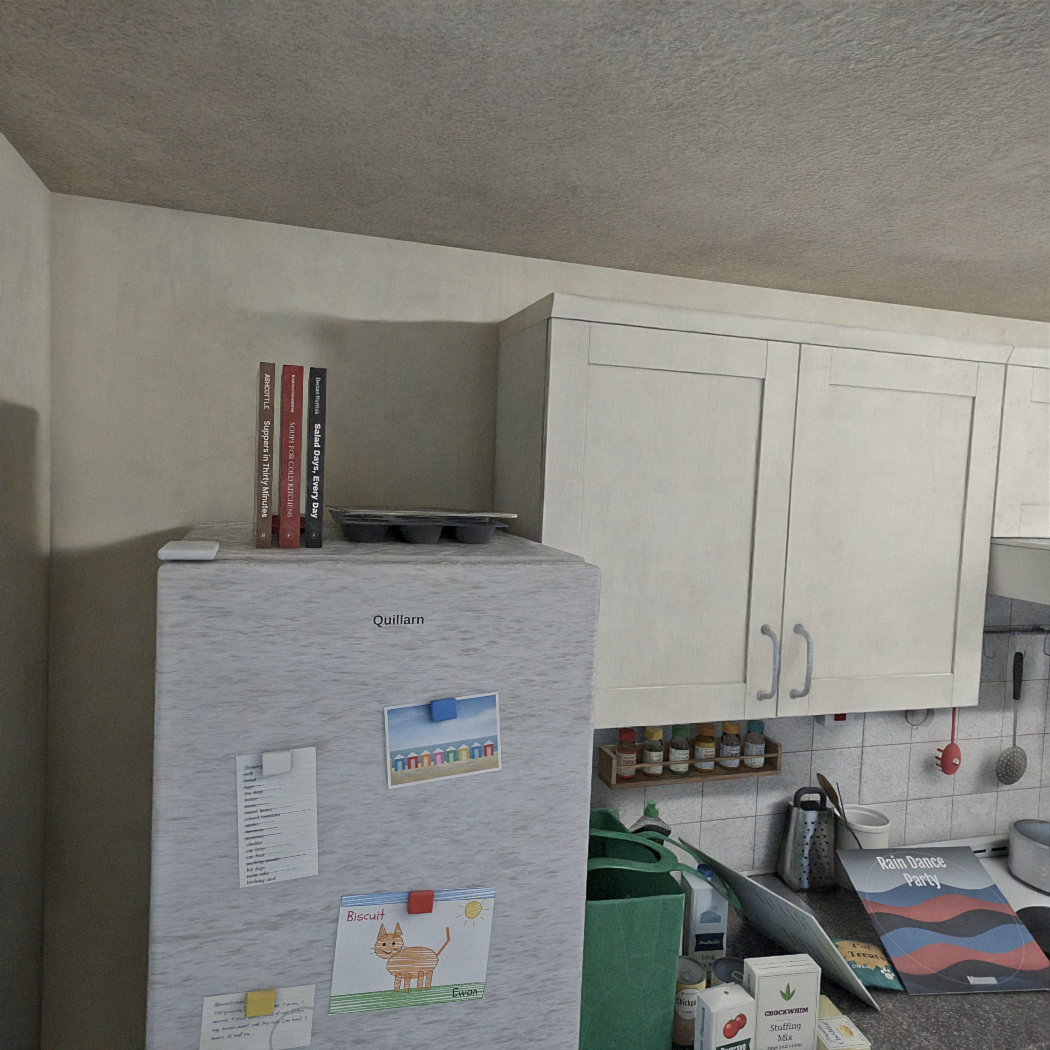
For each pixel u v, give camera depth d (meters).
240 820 0.943
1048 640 2.169
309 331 1.528
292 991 0.977
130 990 1.516
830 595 1.568
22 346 1.239
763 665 1.522
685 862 1.866
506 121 1.011
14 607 1.229
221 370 1.485
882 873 1.725
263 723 0.944
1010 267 1.588
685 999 1.331
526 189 1.251
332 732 0.970
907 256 1.536
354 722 0.977
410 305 1.584
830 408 1.536
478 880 1.043
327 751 0.970
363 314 1.557
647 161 1.120
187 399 1.470
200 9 0.794
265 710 0.943
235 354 1.490
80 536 1.433
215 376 1.482
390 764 0.994
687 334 1.421
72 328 1.406
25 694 1.299
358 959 0.999
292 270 1.511
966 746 2.107
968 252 1.496
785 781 1.937
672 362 1.416
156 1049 0.934
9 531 1.195
